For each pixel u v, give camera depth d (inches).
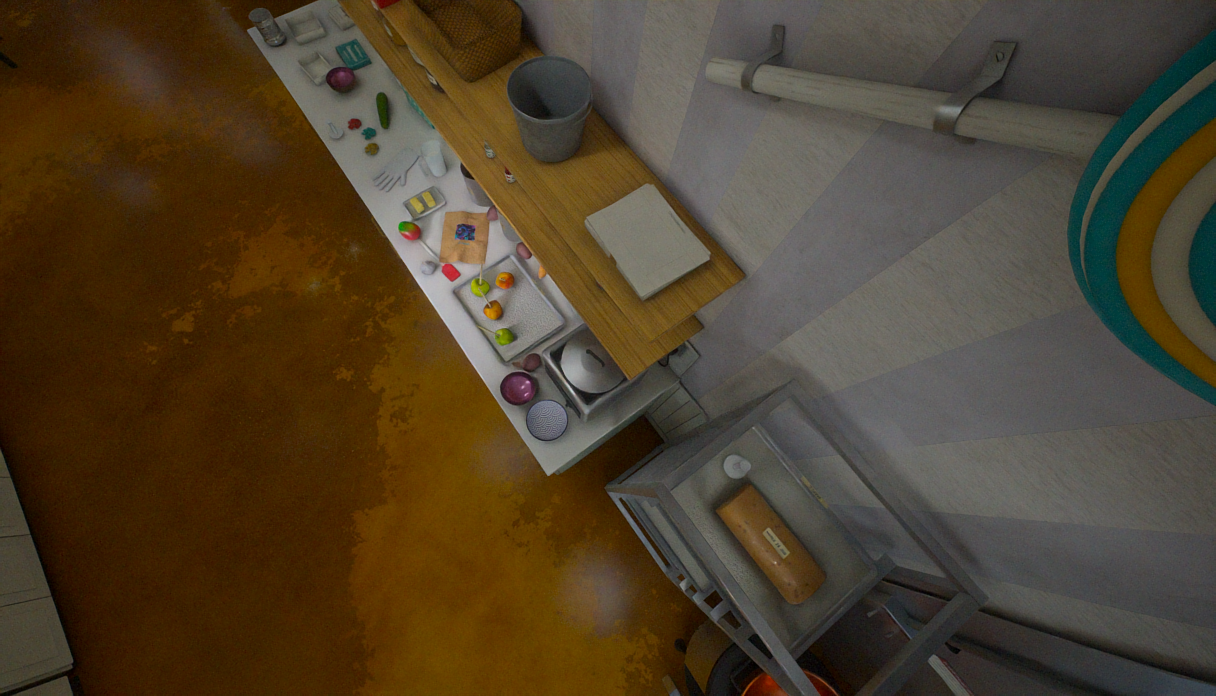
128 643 87.38
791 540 41.87
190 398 101.60
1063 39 16.06
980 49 17.94
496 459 98.78
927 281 25.31
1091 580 28.11
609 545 93.92
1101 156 14.89
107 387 102.05
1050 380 22.99
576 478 97.89
